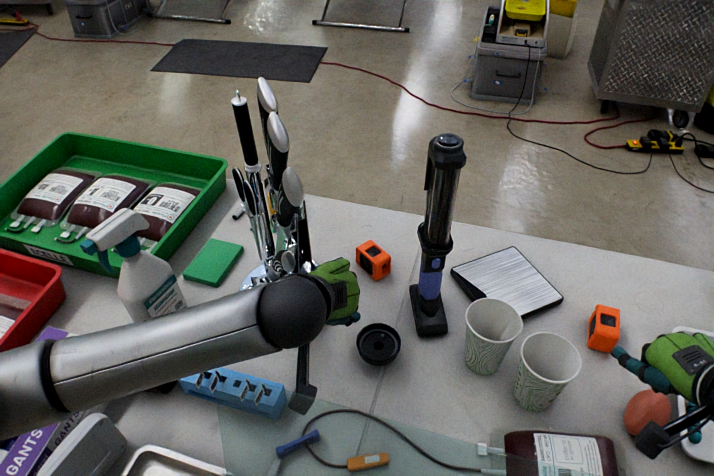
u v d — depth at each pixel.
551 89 2.890
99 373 0.445
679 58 2.314
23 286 0.919
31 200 1.062
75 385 0.441
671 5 2.159
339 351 0.810
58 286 0.868
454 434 0.709
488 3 3.874
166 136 2.622
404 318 0.853
